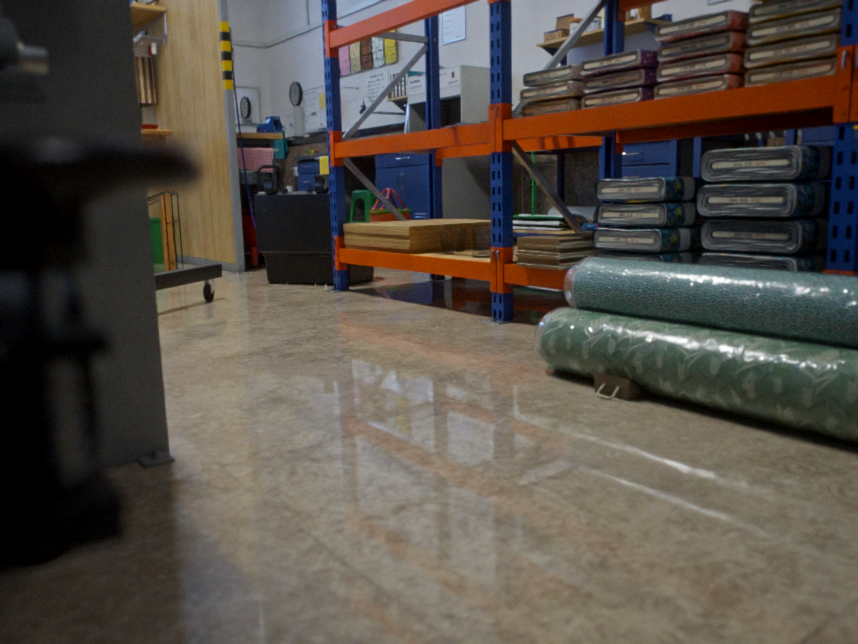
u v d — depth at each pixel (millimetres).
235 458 1222
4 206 215
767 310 1340
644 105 1880
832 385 1186
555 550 885
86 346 229
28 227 217
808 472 1105
